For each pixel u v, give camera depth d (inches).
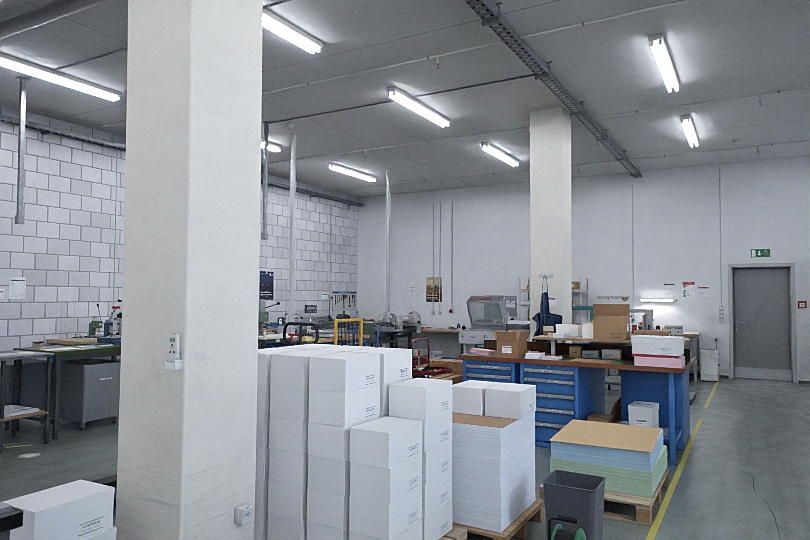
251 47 118.72
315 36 234.20
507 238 532.49
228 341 112.38
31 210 335.84
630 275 480.28
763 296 440.93
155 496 106.26
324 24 223.86
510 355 243.70
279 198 510.70
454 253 557.64
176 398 104.62
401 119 342.37
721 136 376.23
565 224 318.88
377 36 233.71
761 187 438.38
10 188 326.76
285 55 252.88
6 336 324.27
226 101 112.82
